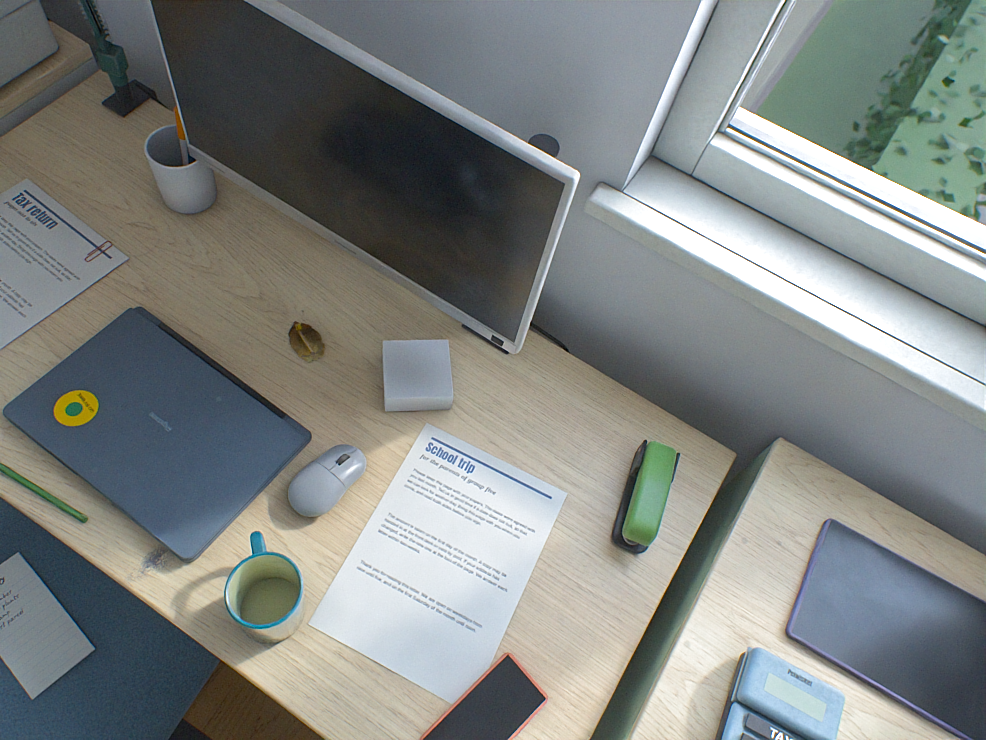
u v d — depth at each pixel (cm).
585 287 117.4
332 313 116.5
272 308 115.8
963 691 92.8
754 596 96.4
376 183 93.2
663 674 90.9
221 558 97.9
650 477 101.6
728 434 123.9
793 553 99.5
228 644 93.3
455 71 101.4
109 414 103.1
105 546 97.3
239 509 99.2
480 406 111.6
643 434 112.1
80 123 128.5
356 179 94.9
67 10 143.6
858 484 105.1
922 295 99.4
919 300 96.1
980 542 110.4
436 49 100.6
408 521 102.4
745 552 98.9
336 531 100.9
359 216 100.3
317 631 94.9
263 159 103.5
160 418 103.6
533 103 97.9
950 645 95.1
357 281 119.7
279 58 86.8
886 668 93.0
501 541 102.4
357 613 96.3
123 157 126.2
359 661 93.8
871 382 100.1
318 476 100.2
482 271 93.9
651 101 88.4
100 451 100.7
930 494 108.9
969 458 100.5
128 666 114.7
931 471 105.7
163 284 115.8
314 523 101.1
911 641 94.9
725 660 92.4
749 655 89.1
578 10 85.5
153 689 113.8
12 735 109.5
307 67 85.3
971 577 100.6
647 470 102.4
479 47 96.5
